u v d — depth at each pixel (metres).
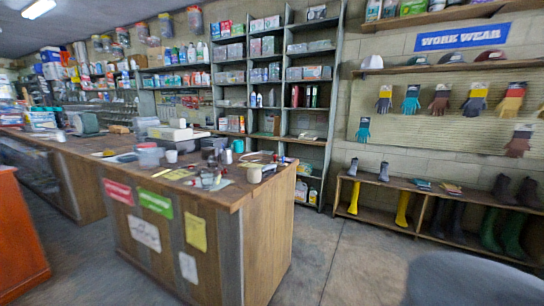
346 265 1.691
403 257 1.787
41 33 4.437
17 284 1.378
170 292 1.393
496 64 1.496
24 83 6.414
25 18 3.626
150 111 3.999
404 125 2.059
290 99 2.630
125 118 4.152
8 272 1.336
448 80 1.815
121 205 1.490
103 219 2.300
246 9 2.639
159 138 1.583
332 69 2.158
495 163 1.807
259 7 2.546
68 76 5.188
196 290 1.227
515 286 0.547
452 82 1.805
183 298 1.315
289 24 2.288
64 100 5.643
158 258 1.390
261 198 1.039
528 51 1.565
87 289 1.446
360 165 2.390
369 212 2.335
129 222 1.491
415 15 1.659
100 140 2.044
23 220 1.378
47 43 5.219
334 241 1.983
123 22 3.753
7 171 1.256
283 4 2.392
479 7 1.486
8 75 7.249
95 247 1.860
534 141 1.644
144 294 1.415
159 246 1.334
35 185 2.234
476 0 1.534
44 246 1.865
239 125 2.921
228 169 1.215
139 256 1.549
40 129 2.570
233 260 0.975
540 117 1.557
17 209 1.345
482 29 1.654
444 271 0.613
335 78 2.118
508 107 1.629
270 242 1.237
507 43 1.608
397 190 2.255
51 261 1.693
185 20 3.192
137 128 1.679
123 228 1.572
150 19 3.561
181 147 1.510
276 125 2.589
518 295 0.479
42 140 2.007
